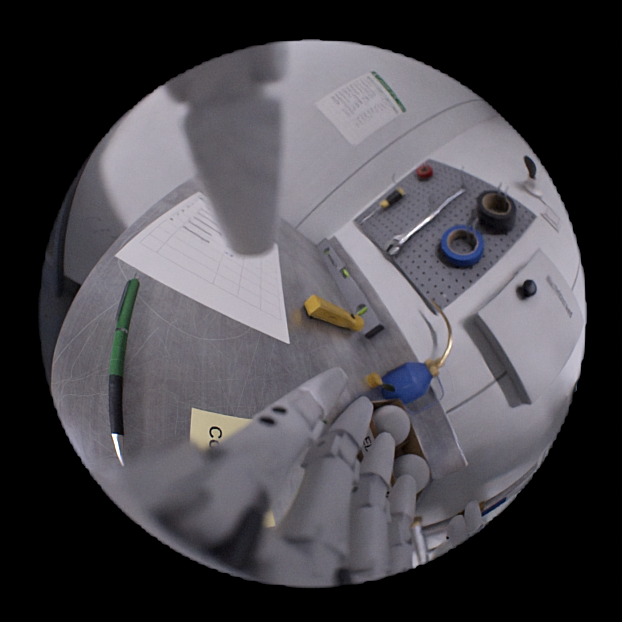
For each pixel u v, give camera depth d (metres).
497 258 0.316
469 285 0.358
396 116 0.425
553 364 0.144
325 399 0.061
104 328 0.080
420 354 0.416
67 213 0.211
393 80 0.291
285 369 0.200
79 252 0.396
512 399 0.229
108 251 0.102
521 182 0.262
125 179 0.345
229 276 0.223
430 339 0.411
